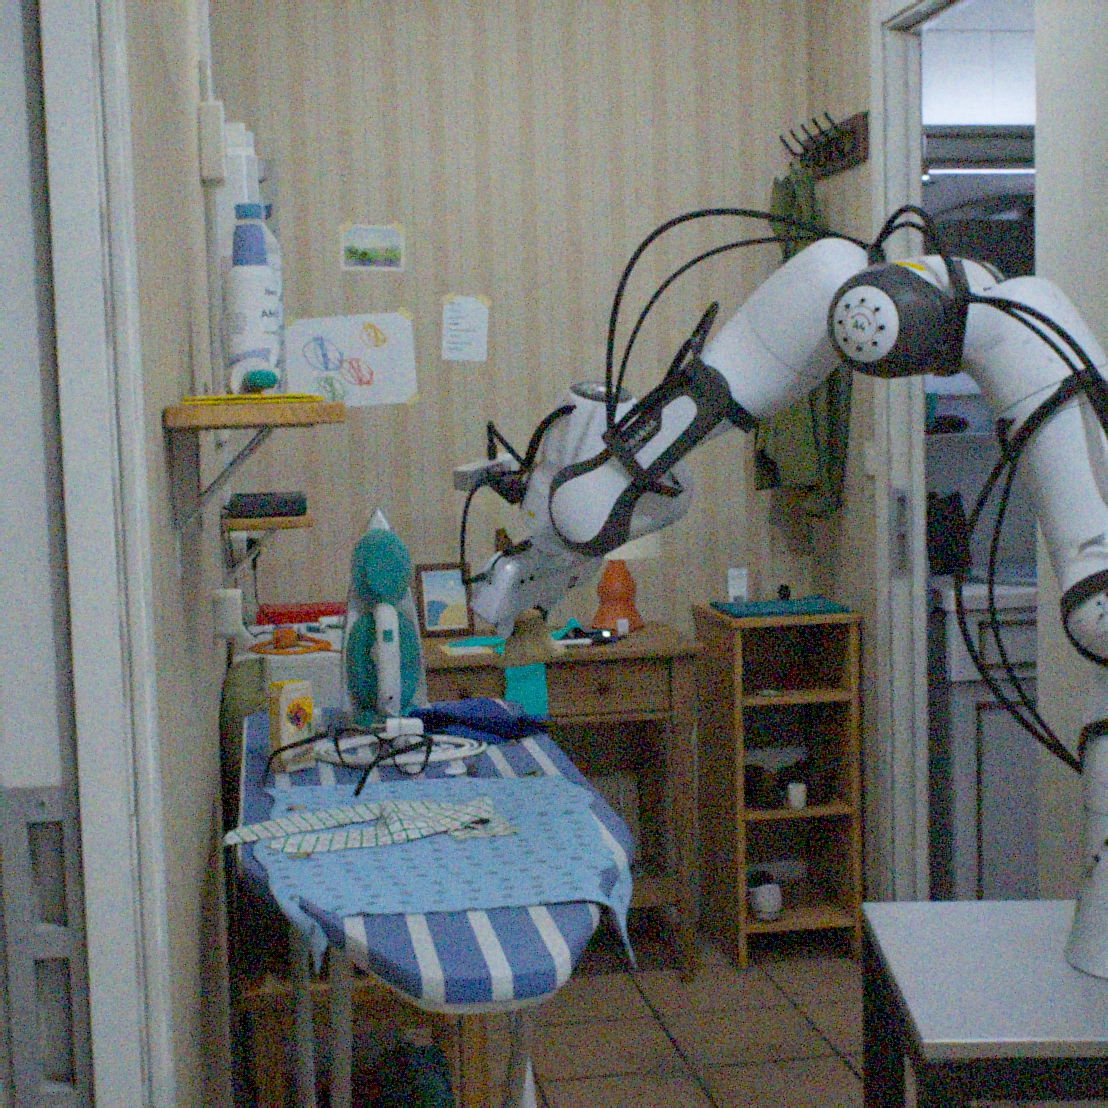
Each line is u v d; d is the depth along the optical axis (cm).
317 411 147.2
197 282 248.0
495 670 381.5
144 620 100.2
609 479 180.5
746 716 433.4
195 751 182.0
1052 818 291.7
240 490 411.2
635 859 433.7
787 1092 330.9
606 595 409.7
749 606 410.0
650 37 418.2
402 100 410.1
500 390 419.1
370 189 410.5
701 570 430.6
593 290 420.8
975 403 437.9
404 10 408.5
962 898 391.6
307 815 179.8
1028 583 392.0
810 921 403.9
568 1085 337.1
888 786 385.2
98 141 96.6
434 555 419.7
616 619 408.6
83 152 95.4
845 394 401.4
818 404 401.4
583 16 415.3
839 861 413.8
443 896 149.9
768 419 408.4
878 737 389.8
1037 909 175.4
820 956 410.4
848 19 393.6
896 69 371.6
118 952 99.1
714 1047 354.8
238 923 331.1
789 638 433.6
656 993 387.8
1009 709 162.4
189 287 217.5
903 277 157.7
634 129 419.4
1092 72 261.2
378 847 167.3
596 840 167.1
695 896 393.4
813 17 417.8
